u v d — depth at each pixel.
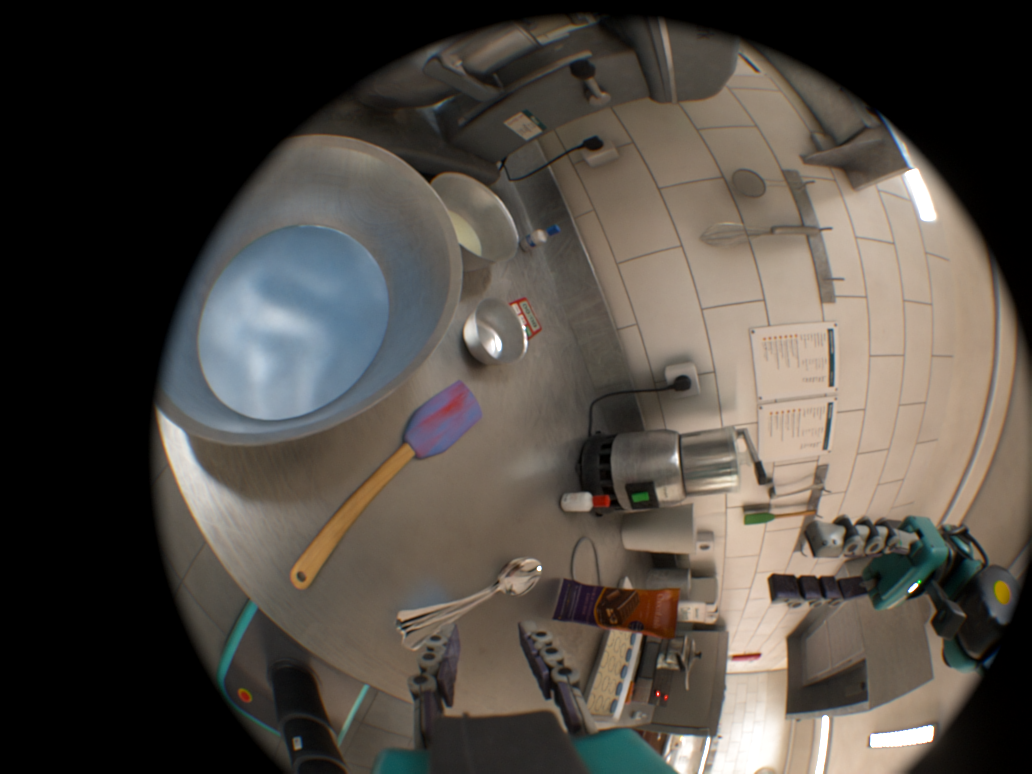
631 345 0.549
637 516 0.679
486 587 0.256
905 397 0.319
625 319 0.516
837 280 0.257
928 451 0.327
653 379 0.583
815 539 0.107
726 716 1.764
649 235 0.386
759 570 0.868
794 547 0.740
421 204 0.101
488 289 0.303
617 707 0.496
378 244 0.113
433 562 0.202
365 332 0.132
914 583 0.070
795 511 0.656
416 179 0.079
